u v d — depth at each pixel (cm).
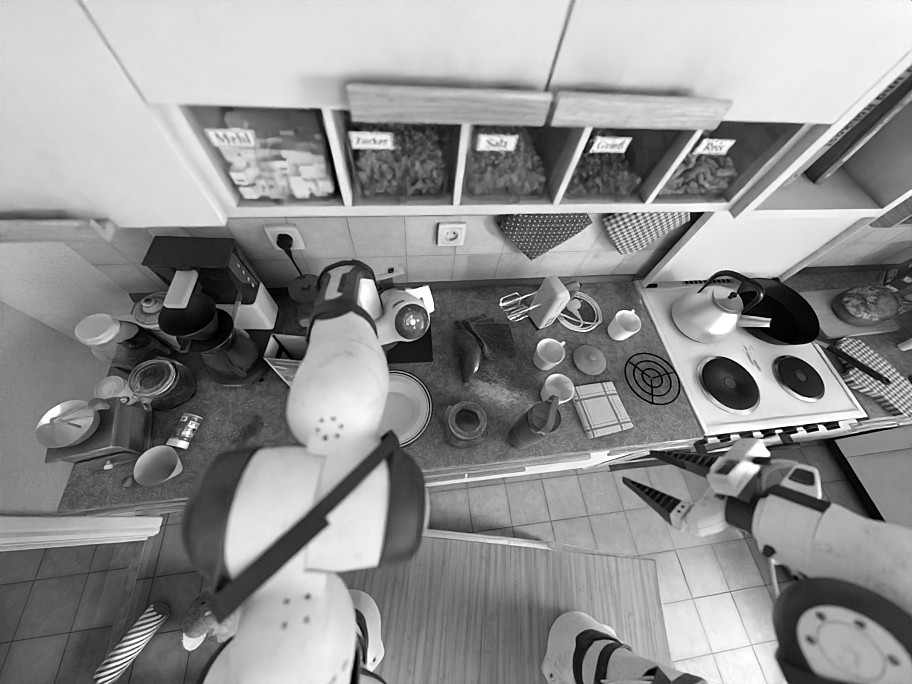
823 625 27.6
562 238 96.0
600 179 49.5
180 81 30.7
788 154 47.5
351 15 28.1
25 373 102.4
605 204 52.3
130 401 87.4
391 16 28.4
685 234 101.1
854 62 36.1
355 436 32.8
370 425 33.8
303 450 32.2
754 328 112.5
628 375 105.6
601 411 97.7
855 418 107.2
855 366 105.6
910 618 26.1
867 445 174.0
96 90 30.5
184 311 76.4
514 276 115.7
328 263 99.3
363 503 29.4
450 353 103.6
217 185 42.0
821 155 53.7
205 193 41.0
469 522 161.3
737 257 114.5
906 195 55.6
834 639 26.8
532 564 80.7
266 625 25.7
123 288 98.5
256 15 27.4
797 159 46.6
